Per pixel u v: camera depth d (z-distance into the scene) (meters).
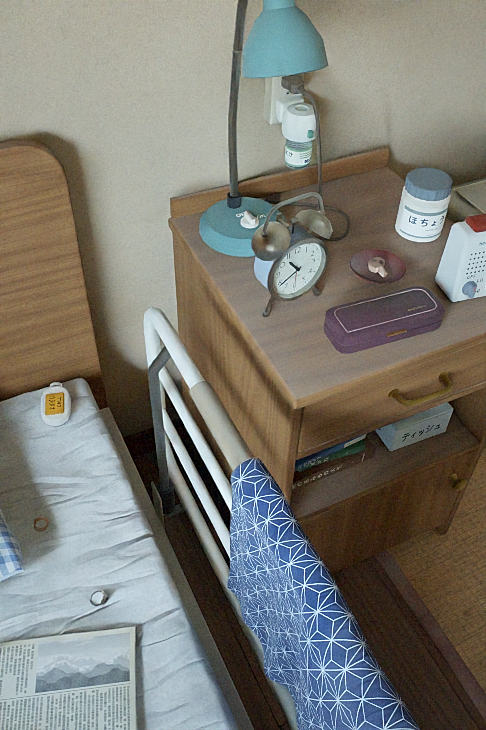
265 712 1.186
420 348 0.923
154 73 0.995
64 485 1.030
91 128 1.008
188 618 0.901
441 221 1.067
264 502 0.711
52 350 1.161
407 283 1.017
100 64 0.953
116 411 1.437
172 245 1.215
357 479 1.149
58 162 0.948
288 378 0.879
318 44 0.789
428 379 0.984
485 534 1.439
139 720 0.808
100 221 1.119
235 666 1.238
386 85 1.189
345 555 1.275
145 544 0.964
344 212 1.142
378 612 1.315
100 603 0.896
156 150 1.078
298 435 0.932
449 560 1.395
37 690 0.816
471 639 1.284
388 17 1.103
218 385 1.158
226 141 1.123
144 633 0.878
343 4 1.054
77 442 1.086
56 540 0.966
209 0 0.961
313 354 0.910
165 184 1.126
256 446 1.067
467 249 0.927
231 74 0.951
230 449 0.765
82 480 1.037
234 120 1.002
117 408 1.433
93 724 0.792
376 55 1.140
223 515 1.407
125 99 1.002
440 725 1.179
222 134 1.111
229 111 0.993
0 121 0.945
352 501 1.139
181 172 1.125
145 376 1.406
